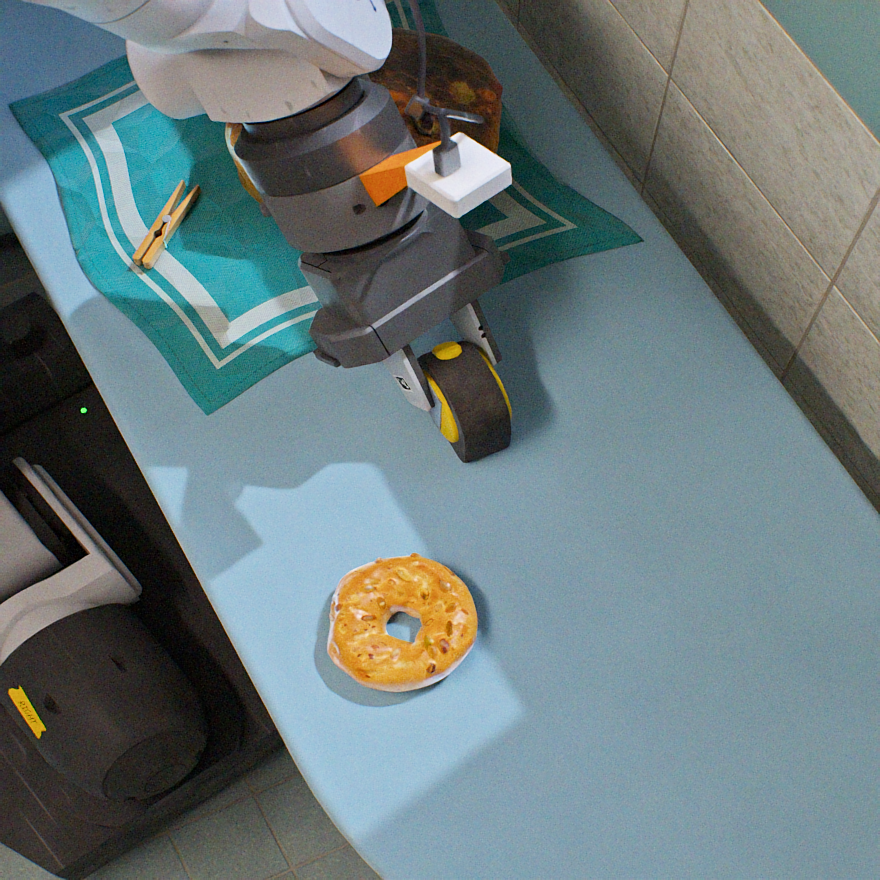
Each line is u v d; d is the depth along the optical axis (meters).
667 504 0.945
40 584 1.479
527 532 0.936
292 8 0.711
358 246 0.851
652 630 0.909
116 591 1.507
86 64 1.093
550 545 0.933
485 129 0.981
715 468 0.955
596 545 0.933
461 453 0.940
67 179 1.047
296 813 1.714
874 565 0.927
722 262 1.124
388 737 0.881
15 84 1.086
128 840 1.599
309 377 0.983
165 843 1.700
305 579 0.923
